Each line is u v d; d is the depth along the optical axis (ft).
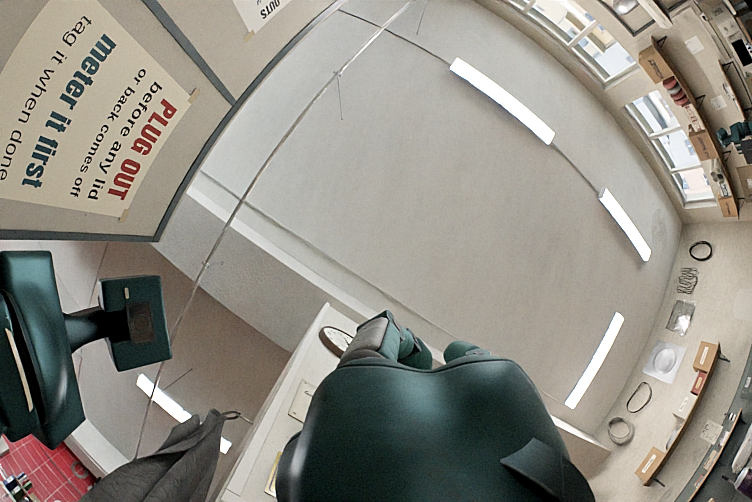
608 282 7.824
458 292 7.530
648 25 2.963
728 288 4.341
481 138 7.371
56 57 0.501
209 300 7.210
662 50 3.240
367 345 0.309
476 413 0.177
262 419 1.557
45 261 0.481
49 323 0.427
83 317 0.712
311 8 2.365
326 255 7.265
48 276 0.487
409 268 7.435
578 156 7.557
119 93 1.184
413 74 7.189
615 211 7.449
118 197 1.776
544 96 7.408
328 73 7.072
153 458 1.072
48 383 0.340
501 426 0.166
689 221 7.463
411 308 7.486
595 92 7.310
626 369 8.112
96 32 0.659
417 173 7.332
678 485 2.723
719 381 3.408
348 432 0.170
